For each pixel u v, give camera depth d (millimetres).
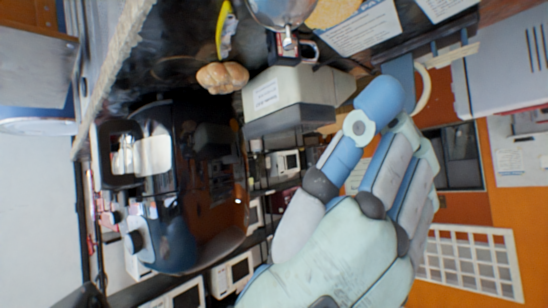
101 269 1764
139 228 482
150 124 458
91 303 98
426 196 110
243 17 284
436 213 4440
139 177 465
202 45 329
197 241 469
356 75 592
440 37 405
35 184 1779
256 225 2763
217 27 290
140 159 461
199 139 485
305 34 349
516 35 747
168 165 446
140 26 267
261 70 454
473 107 822
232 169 548
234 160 557
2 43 664
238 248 2620
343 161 105
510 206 2892
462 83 839
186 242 458
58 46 711
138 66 354
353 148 104
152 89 449
